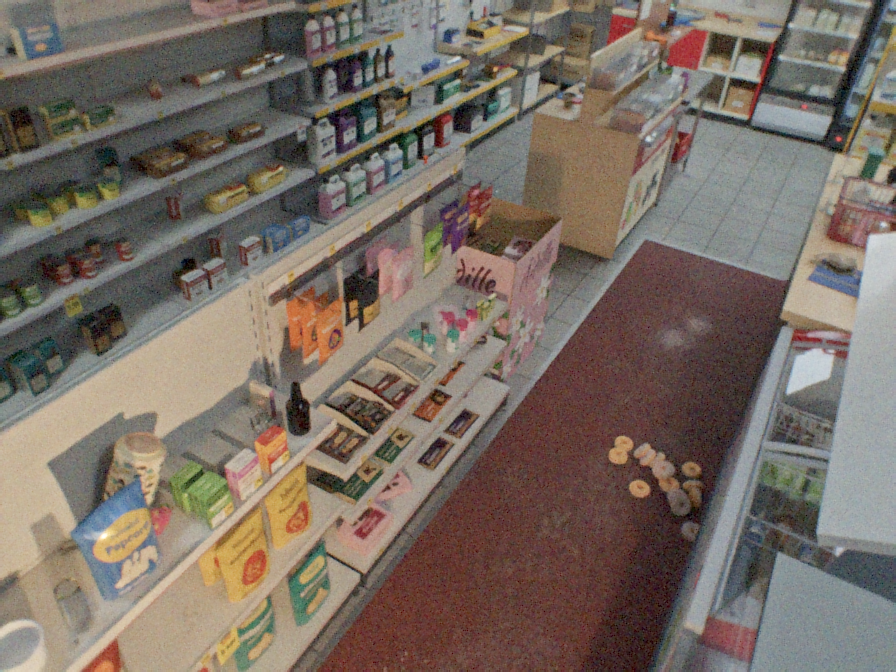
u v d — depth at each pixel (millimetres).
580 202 4671
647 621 2621
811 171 6330
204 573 2020
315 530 2241
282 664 2266
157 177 3448
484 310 3019
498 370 3566
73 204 3199
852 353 1837
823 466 2086
